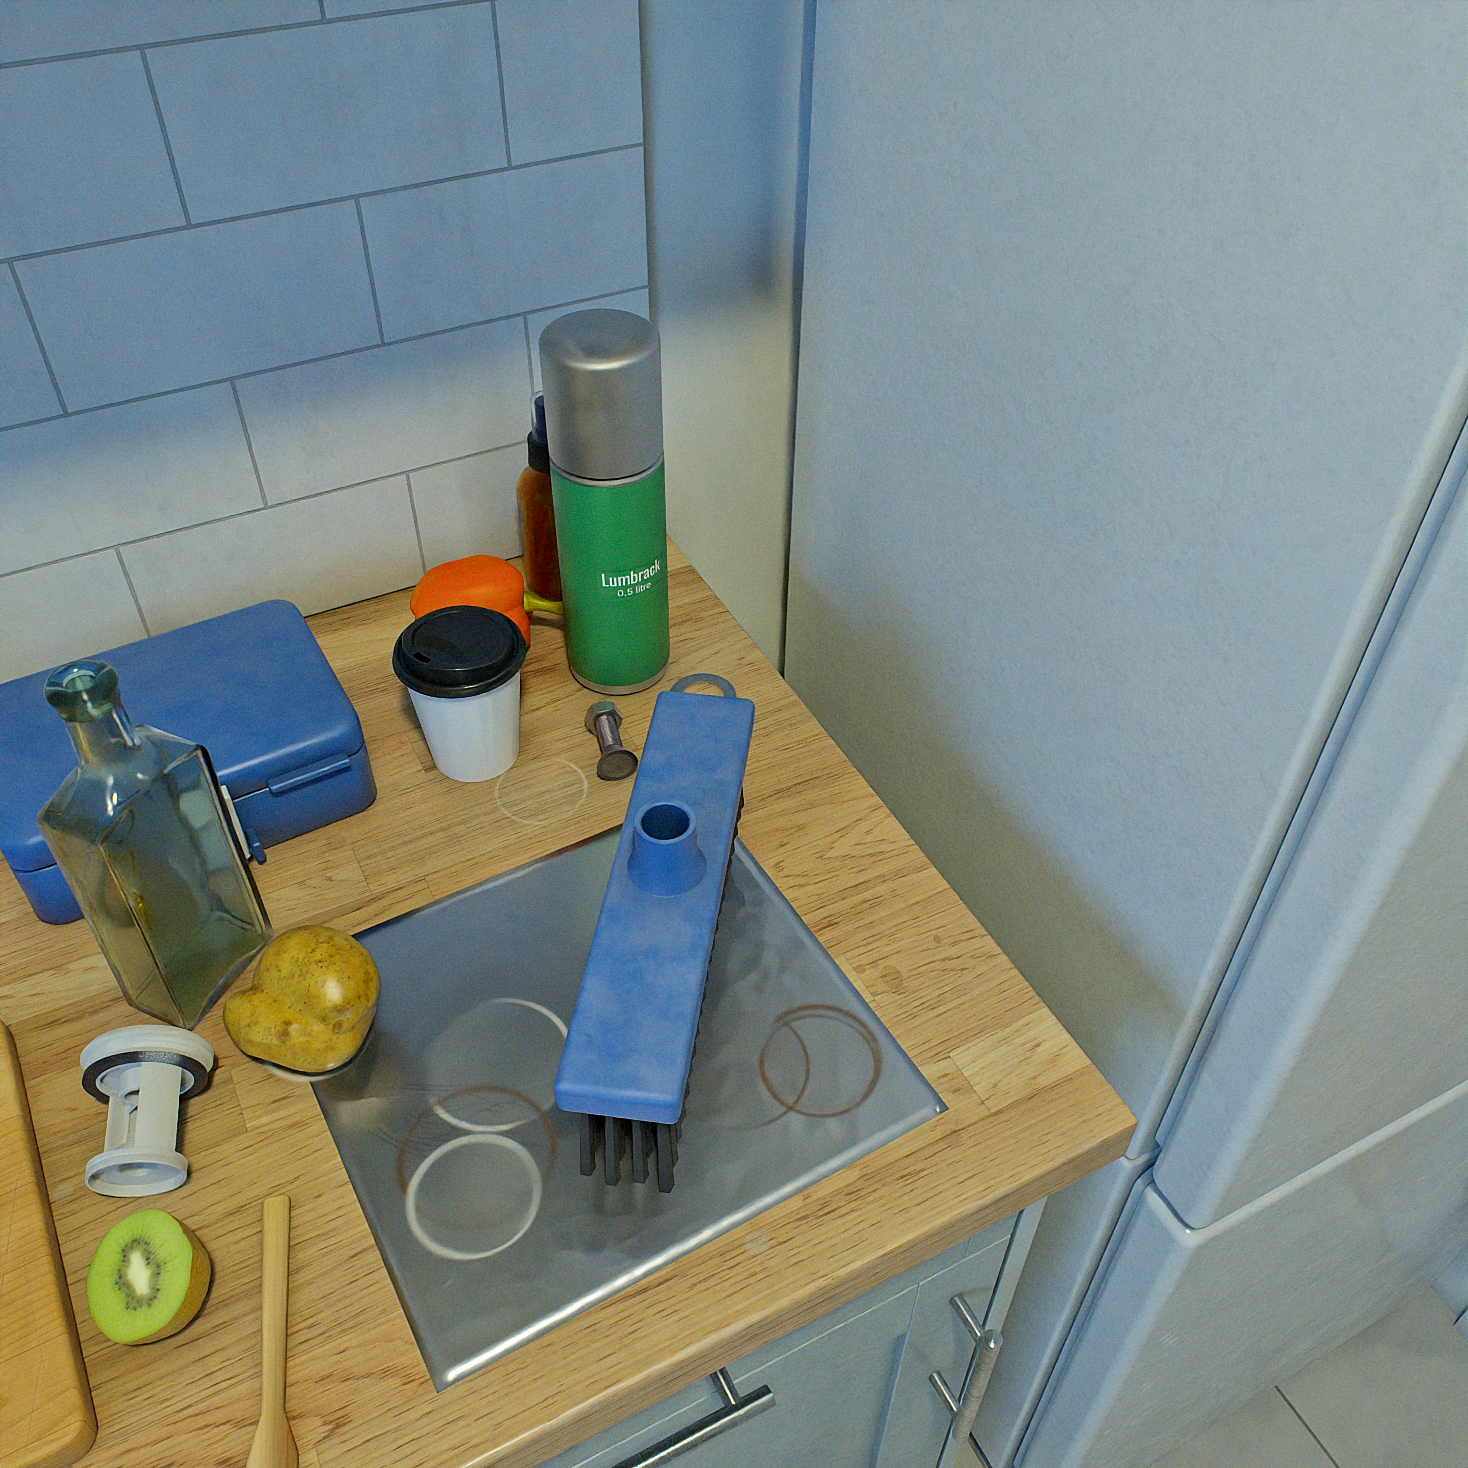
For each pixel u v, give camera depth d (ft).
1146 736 2.583
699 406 3.540
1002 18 2.315
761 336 3.492
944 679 3.213
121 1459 1.980
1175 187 2.086
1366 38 1.722
